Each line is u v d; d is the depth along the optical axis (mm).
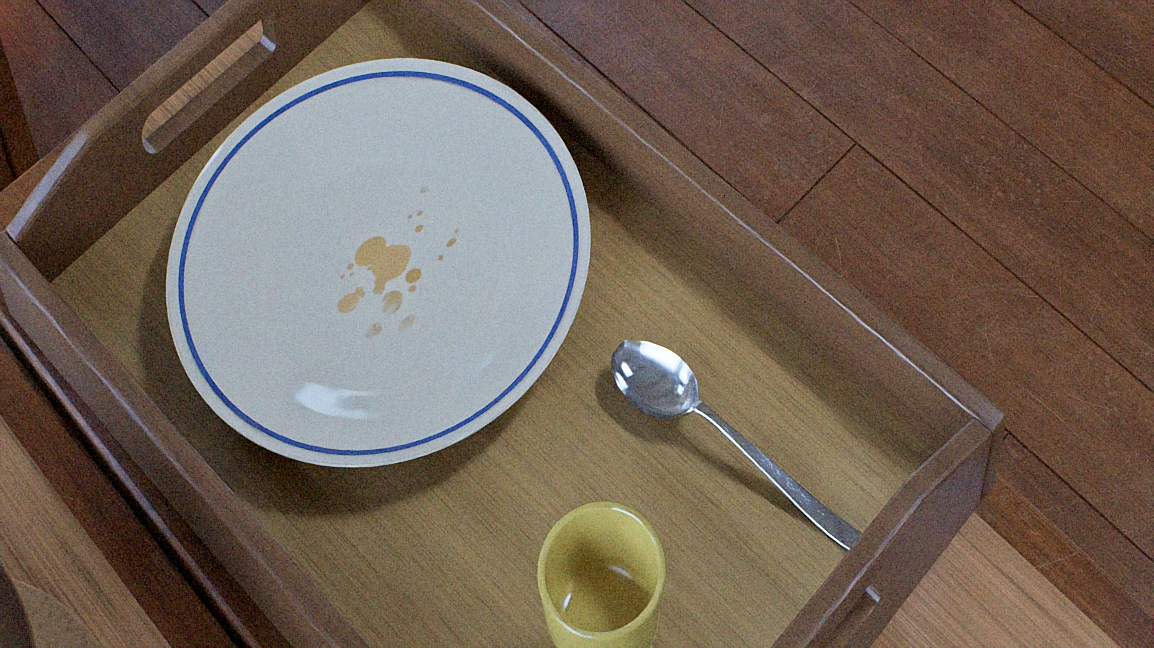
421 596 721
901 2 1986
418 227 812
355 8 896
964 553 729
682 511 735
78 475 773
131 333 799
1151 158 1849
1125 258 1782
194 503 726
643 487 742
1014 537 732
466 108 836
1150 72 1913
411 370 771
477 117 833
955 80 1920
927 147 1872
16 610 638
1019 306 1758
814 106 1910
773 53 1954
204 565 745
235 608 734
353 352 778
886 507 675
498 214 812
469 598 719
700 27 1981
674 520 733
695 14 1992
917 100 1908
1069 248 1792
